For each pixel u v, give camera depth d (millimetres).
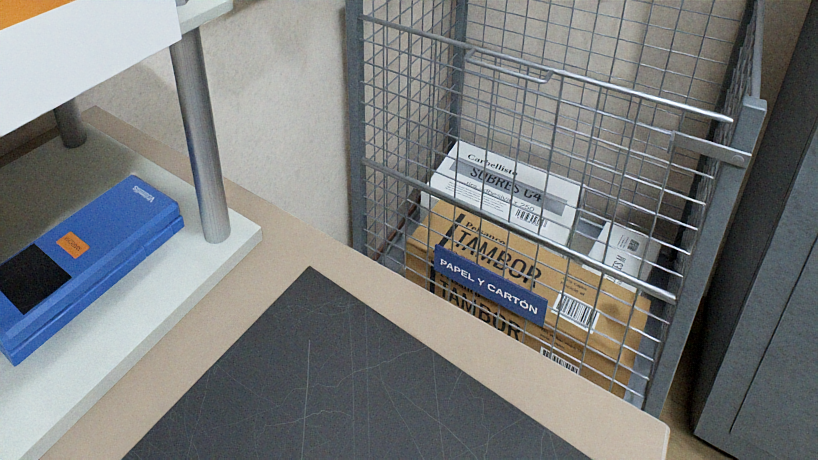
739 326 919
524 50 1416
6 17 231
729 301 1037
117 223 428
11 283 381
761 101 678
